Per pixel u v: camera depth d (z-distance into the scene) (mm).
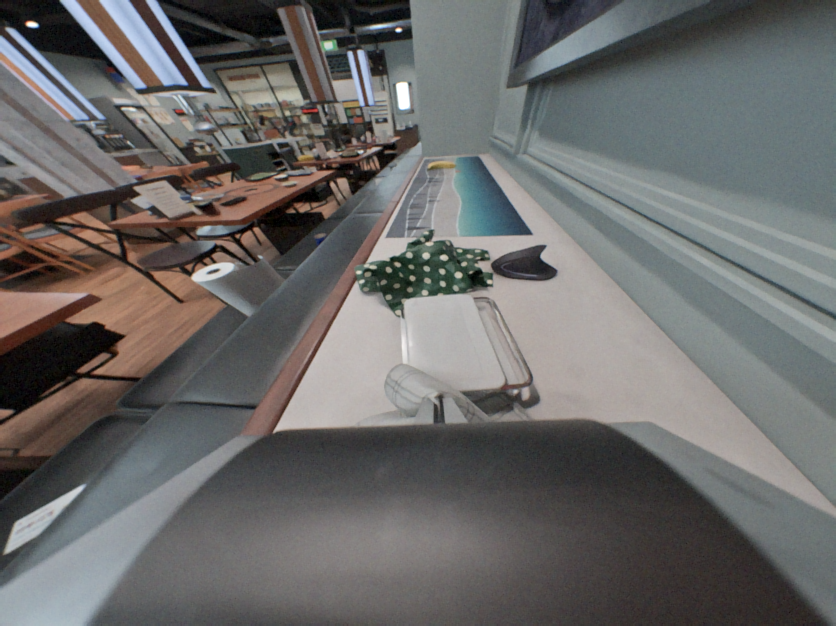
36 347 685
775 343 199
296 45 2268
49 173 2034
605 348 286
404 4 3391
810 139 181
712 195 248
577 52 360
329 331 340
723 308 237
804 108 185
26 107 1789
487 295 383
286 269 1229
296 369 288
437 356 236
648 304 325
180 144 5869
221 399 308
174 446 266
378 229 634
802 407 184
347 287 423
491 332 296
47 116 1880
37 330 605
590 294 368
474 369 222
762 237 204
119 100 4485
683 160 279
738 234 220
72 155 2011
